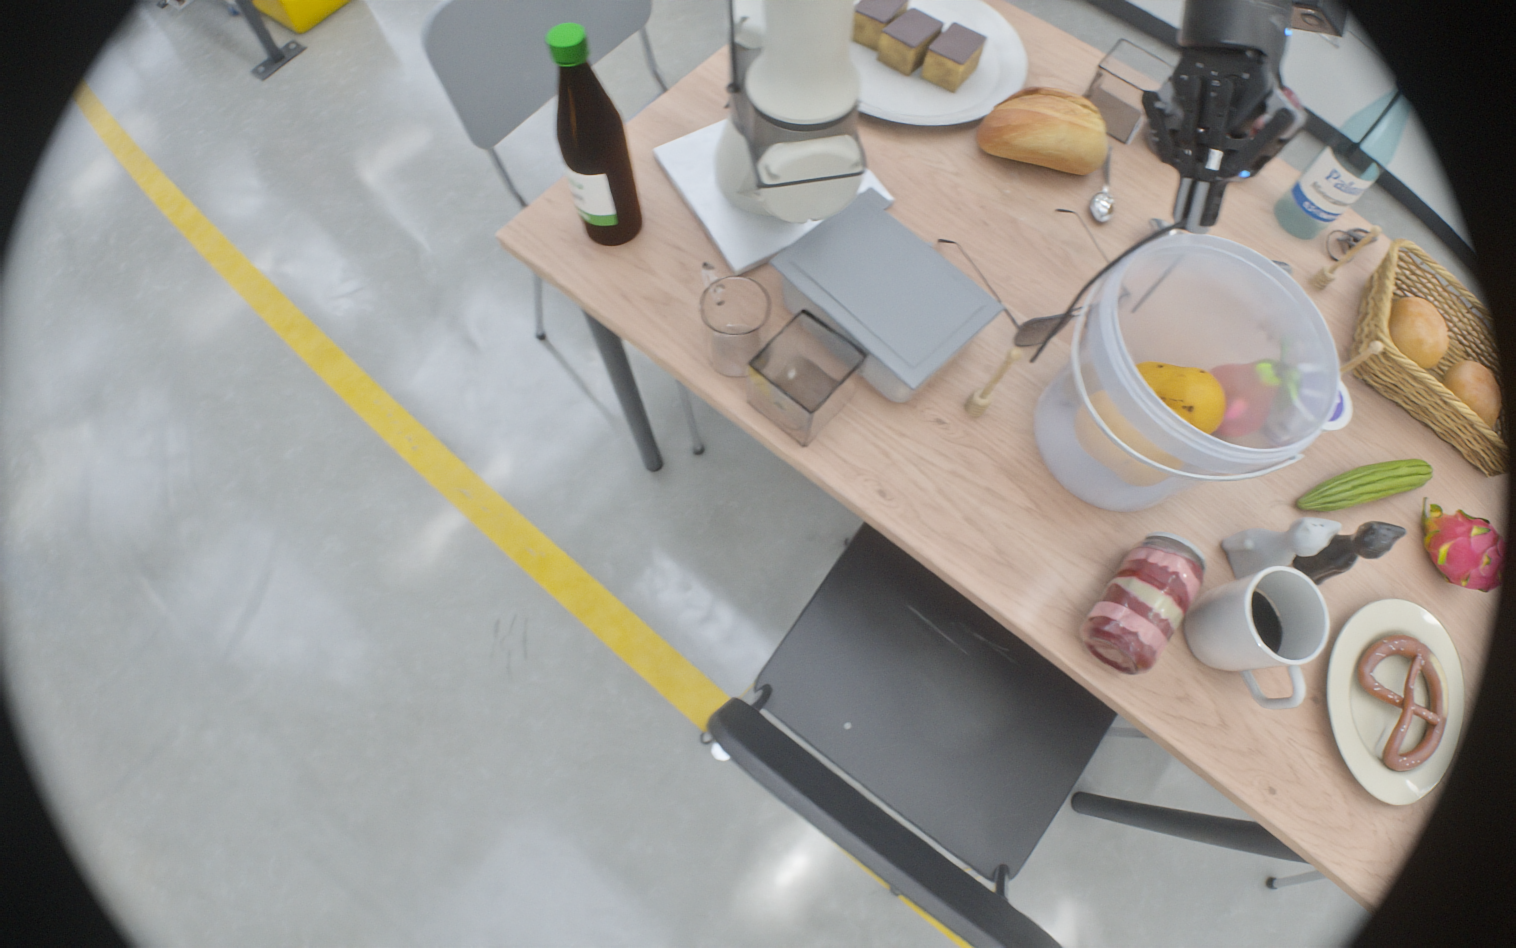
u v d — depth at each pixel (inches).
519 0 34.56
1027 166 30.08
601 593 52.73
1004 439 25.36
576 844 46.52
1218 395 21.78
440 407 58.56
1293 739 21.32
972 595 23.66
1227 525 24.06
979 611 34.38
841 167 20.71
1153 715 21.80
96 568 53.68
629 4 40.52
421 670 50.81
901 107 31.13
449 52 33.21
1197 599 22.57
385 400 58.87
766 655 50.97
